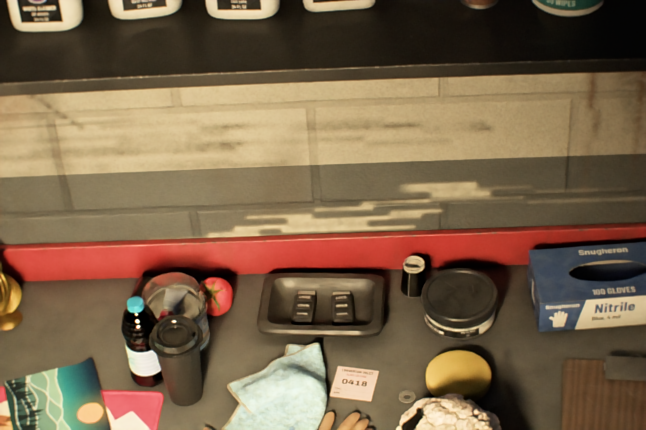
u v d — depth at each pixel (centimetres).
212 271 240.6
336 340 228.4
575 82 216.1
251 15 191.6
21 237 237.8
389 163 226.9
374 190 230.7
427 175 228.6
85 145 224.6
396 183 229.7
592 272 233.1
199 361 215.1
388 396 218.9
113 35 191.5
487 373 218.0
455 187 230.2
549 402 216.1
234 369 224.7
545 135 223.0
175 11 194.3
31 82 184.4
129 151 225.5
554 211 233.5
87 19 194.9
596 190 230.5
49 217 234.8
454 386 216.4
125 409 219.2
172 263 239.4
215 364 225.7
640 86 216.4
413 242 236.0
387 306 233.6
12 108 219.7
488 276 237.7
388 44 186.4
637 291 223.8
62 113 220.4
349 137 223.5
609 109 219.5
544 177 228.7
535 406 215.7
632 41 184.4
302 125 222.0
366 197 231.7
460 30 188.0
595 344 224.7
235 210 233.6
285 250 237.3
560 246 236.5
